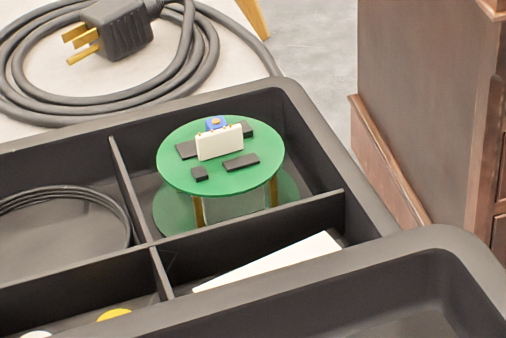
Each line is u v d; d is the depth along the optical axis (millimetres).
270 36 2268
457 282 263
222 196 416
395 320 271
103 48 563
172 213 453
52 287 394
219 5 620
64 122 517
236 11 613
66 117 519
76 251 440
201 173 423
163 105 473
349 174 422
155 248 399
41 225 456
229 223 408
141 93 536
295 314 260
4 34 597
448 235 267
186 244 406
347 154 433
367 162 1807
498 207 1307
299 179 471
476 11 1179
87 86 555
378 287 265
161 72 547
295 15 2339
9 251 443
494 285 251
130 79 558
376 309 270
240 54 572
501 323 243
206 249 411
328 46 2216
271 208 413
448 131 1364
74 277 395
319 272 259
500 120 1209
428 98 1421
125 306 411
